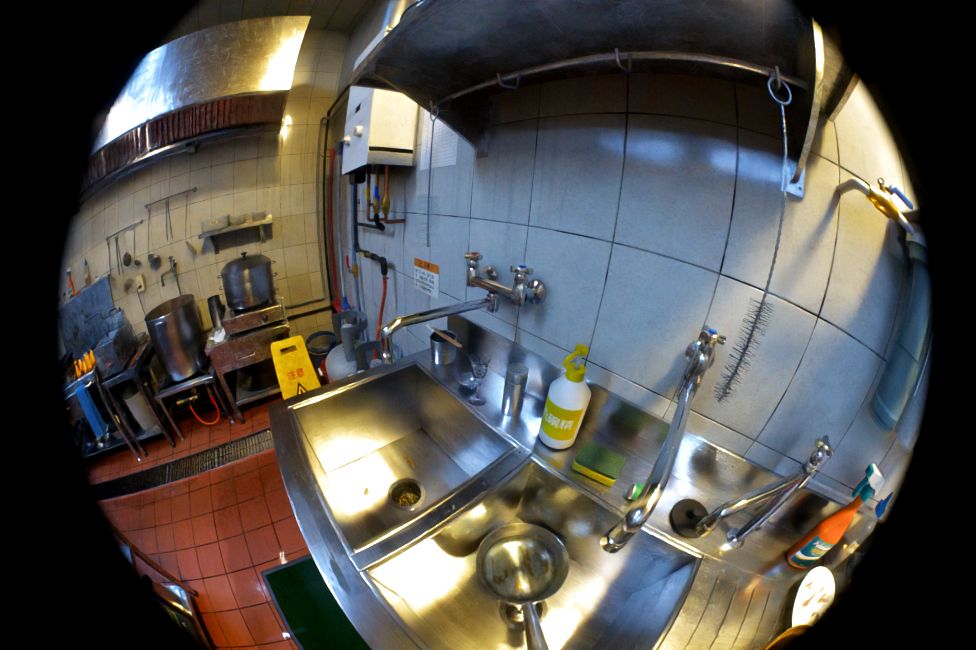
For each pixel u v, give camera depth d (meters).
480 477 0.451
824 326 0.196
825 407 0.193
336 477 0.639
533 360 0.654
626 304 0.466
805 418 0.227
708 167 0.291
